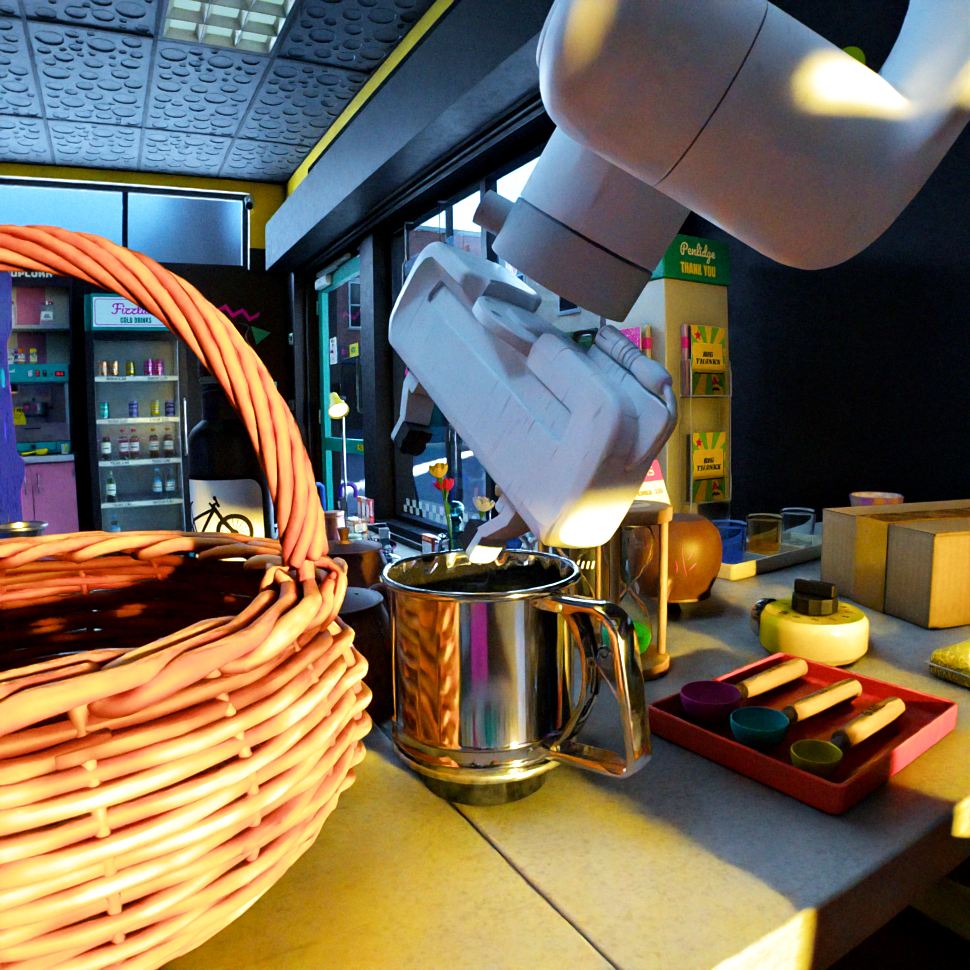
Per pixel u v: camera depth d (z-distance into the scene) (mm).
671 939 243
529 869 291
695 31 195
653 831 315
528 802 347
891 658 518
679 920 253
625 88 206
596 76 206
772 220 225
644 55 199
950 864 314
